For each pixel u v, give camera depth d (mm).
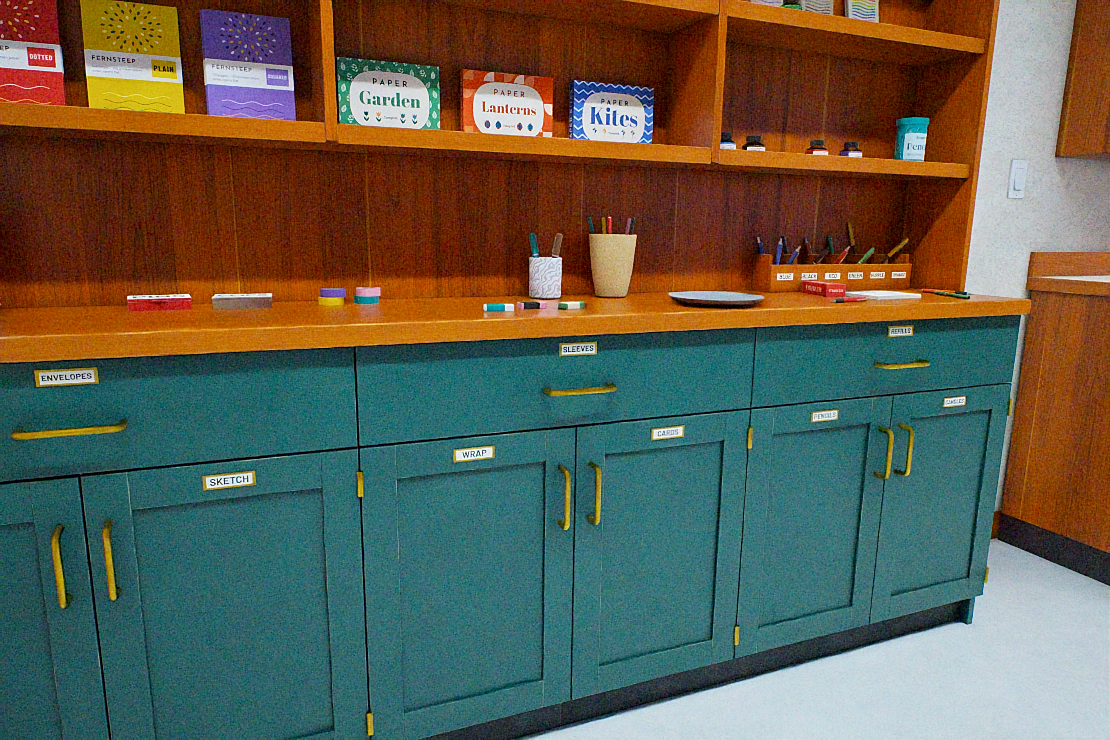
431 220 1592
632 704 1642
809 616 1738
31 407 1050
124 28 1300
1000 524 2557
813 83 1908
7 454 1049
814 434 1646
